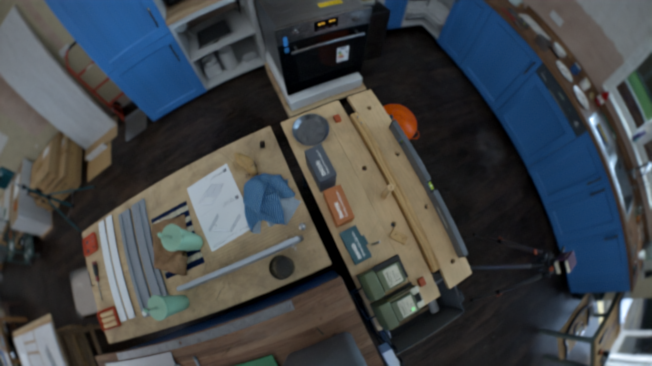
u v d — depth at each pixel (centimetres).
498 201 171.0
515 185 174.7
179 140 186.3
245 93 197.3
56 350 68.7
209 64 177.0
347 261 83.9
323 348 58.0
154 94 159.3
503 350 137.6
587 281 116.0
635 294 70.5
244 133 186.5
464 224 166.6
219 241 87.6
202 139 185.9
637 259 61.8
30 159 138.2
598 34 63.8
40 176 128.0
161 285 81.0
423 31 222.8
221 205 91.2
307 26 110.8
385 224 87.2
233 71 193.1
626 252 70.3
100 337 137.2
